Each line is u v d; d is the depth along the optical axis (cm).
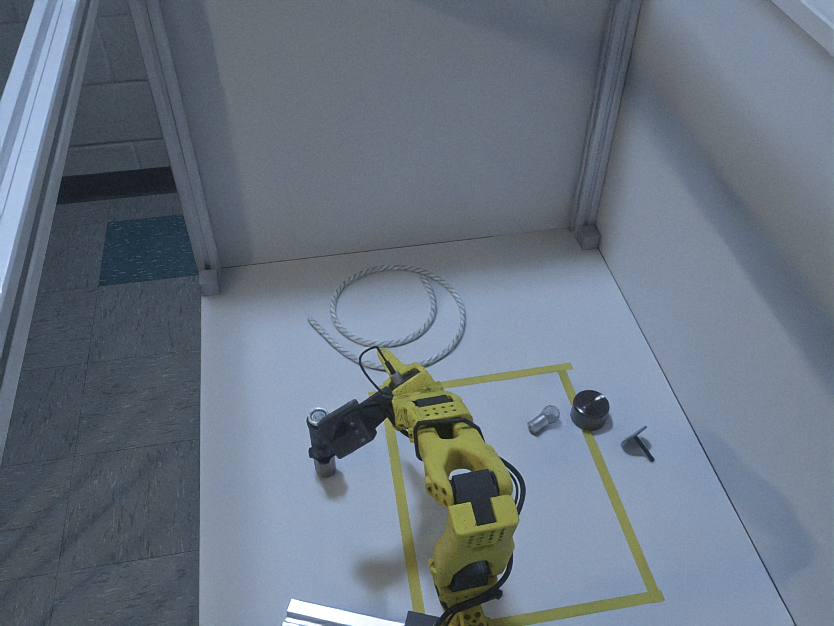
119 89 238.2
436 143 112.6
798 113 72.2
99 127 245.6
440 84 106.1
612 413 102.6
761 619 83.8
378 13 97.5
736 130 82.5
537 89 109.4
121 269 239.7
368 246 123.8
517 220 125.8
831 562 75.9
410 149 112.5
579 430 100.7
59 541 177.1
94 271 239.0
